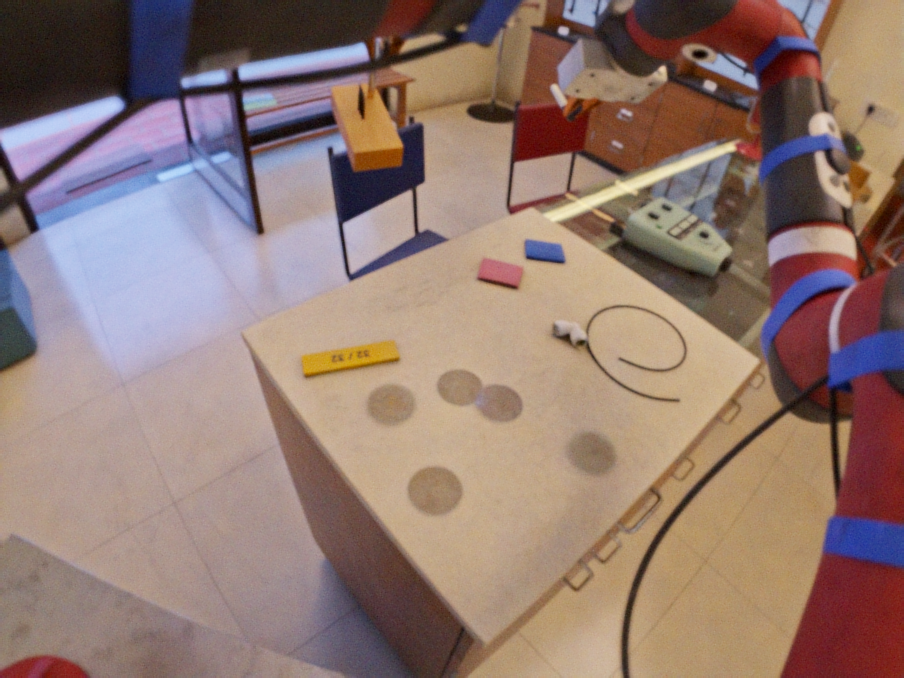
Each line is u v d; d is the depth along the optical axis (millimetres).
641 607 1340
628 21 521
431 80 3626
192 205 2577
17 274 1824
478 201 2813
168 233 2381
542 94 3348
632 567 1426
